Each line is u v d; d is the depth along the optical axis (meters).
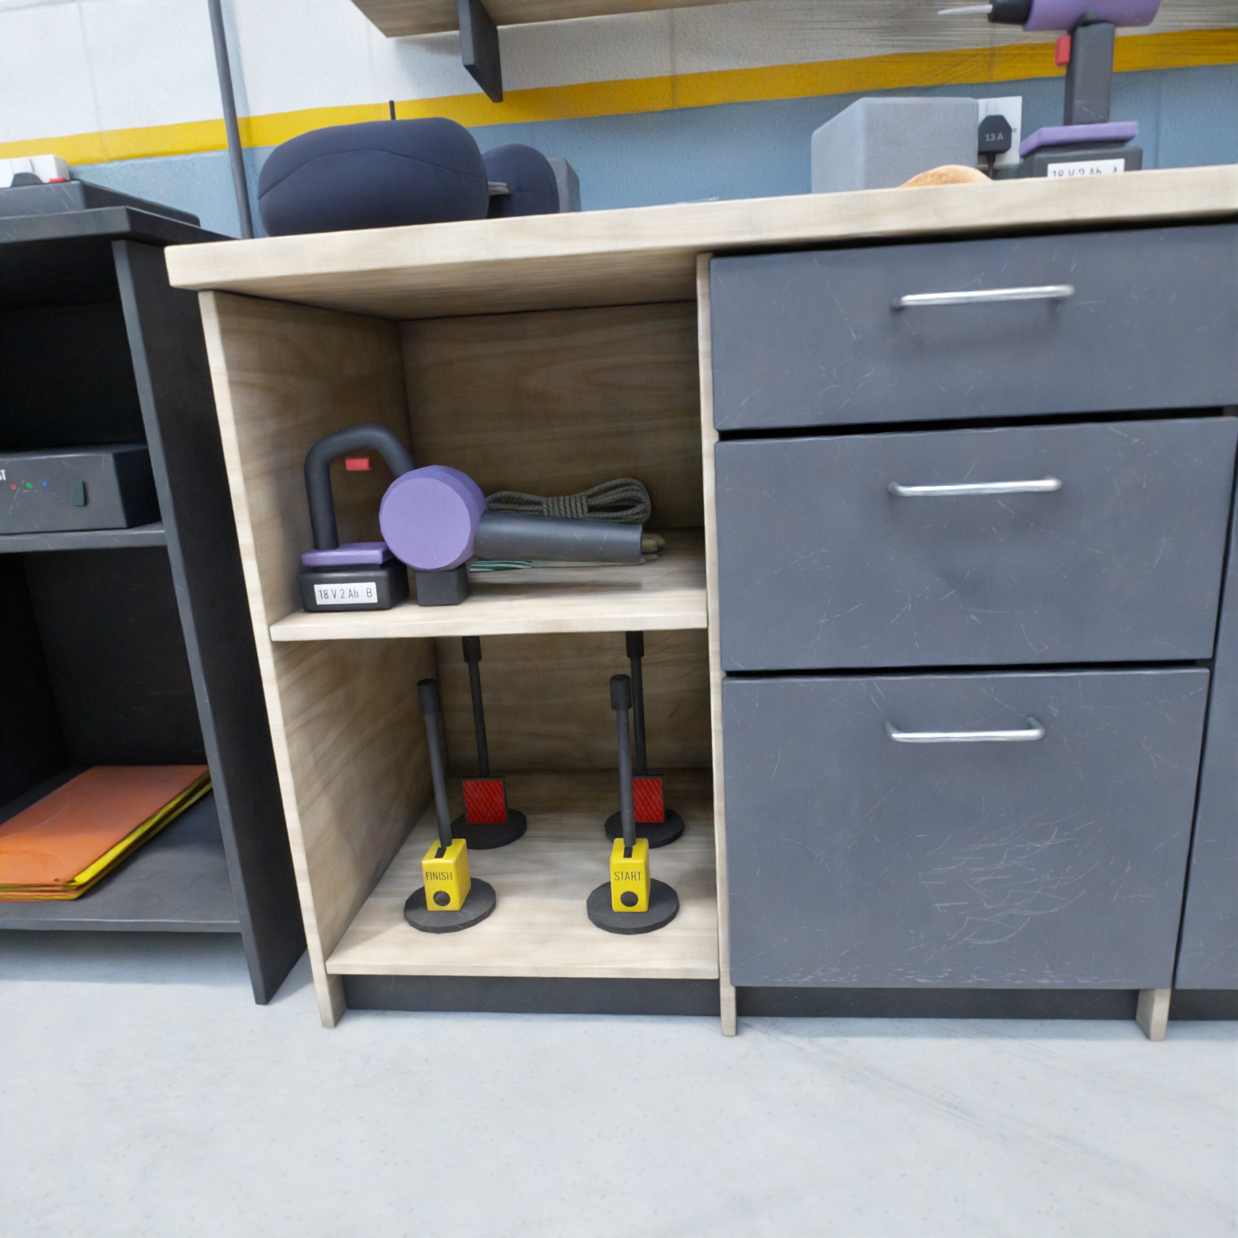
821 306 0.822
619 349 1.405
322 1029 1.119
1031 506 0.852
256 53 1.360
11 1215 0.876
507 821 1.381
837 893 0.978
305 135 0.877
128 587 1.579
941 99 1.076
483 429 1.457
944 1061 1.008
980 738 0.875
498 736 1.599
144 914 1.173
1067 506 0.849
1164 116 1.270
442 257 0.833
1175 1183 0.840
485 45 1.232
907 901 0.973
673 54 1.308
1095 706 0.897
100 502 1.034
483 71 1.217
